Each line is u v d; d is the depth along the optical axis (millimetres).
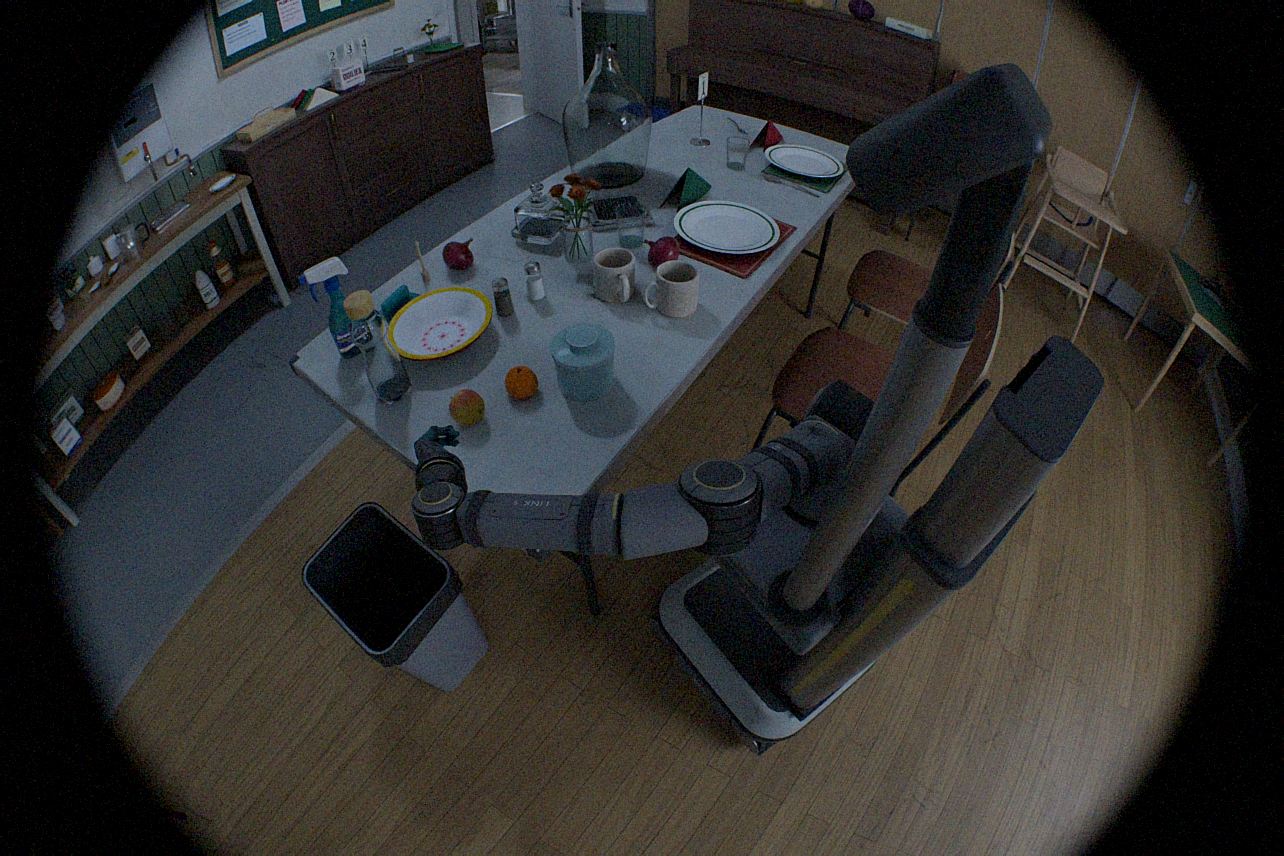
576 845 1063
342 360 1037
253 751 1104
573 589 1518
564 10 2868
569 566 1563
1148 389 1837
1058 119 2050
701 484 574
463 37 3931
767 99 2781
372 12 2234
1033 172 2391
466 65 2637
